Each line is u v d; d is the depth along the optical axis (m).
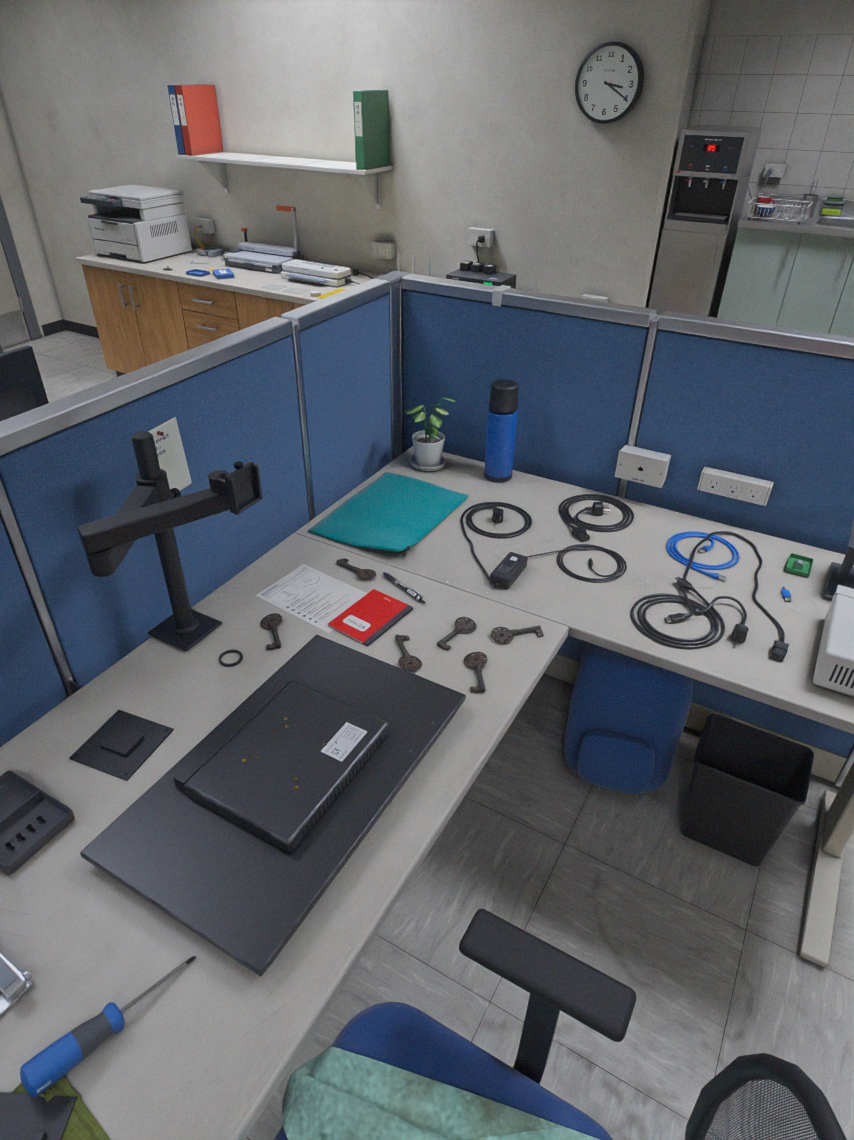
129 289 4.019
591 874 1.833
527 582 1.593
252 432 1.613
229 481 1.079
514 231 3.422
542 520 1.809
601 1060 1.494
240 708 1.234
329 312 1.723
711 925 1.728
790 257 4.630
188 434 1.449
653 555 1.683
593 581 1.592
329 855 1.007
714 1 4.599
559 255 3.372
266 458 1.682
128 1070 0.822
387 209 3.688
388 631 1.453
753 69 4.666
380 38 3.299
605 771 1.964
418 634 1.446
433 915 1.743
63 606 1.309
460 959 1.658
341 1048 1.102
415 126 3.413
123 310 4.191
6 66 4.485
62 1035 0.851
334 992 0.898
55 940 0.942
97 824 1.084
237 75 3.740
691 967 1.648
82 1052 0.812
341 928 0.956
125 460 1.333
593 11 2.851
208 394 1.464
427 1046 1.097
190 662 1.375
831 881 1.774
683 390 1.718
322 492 1.925
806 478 1.677
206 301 3.788
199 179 4.177
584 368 1.813
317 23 3.408
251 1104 0.796
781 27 4.501
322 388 1.790
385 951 1.672
